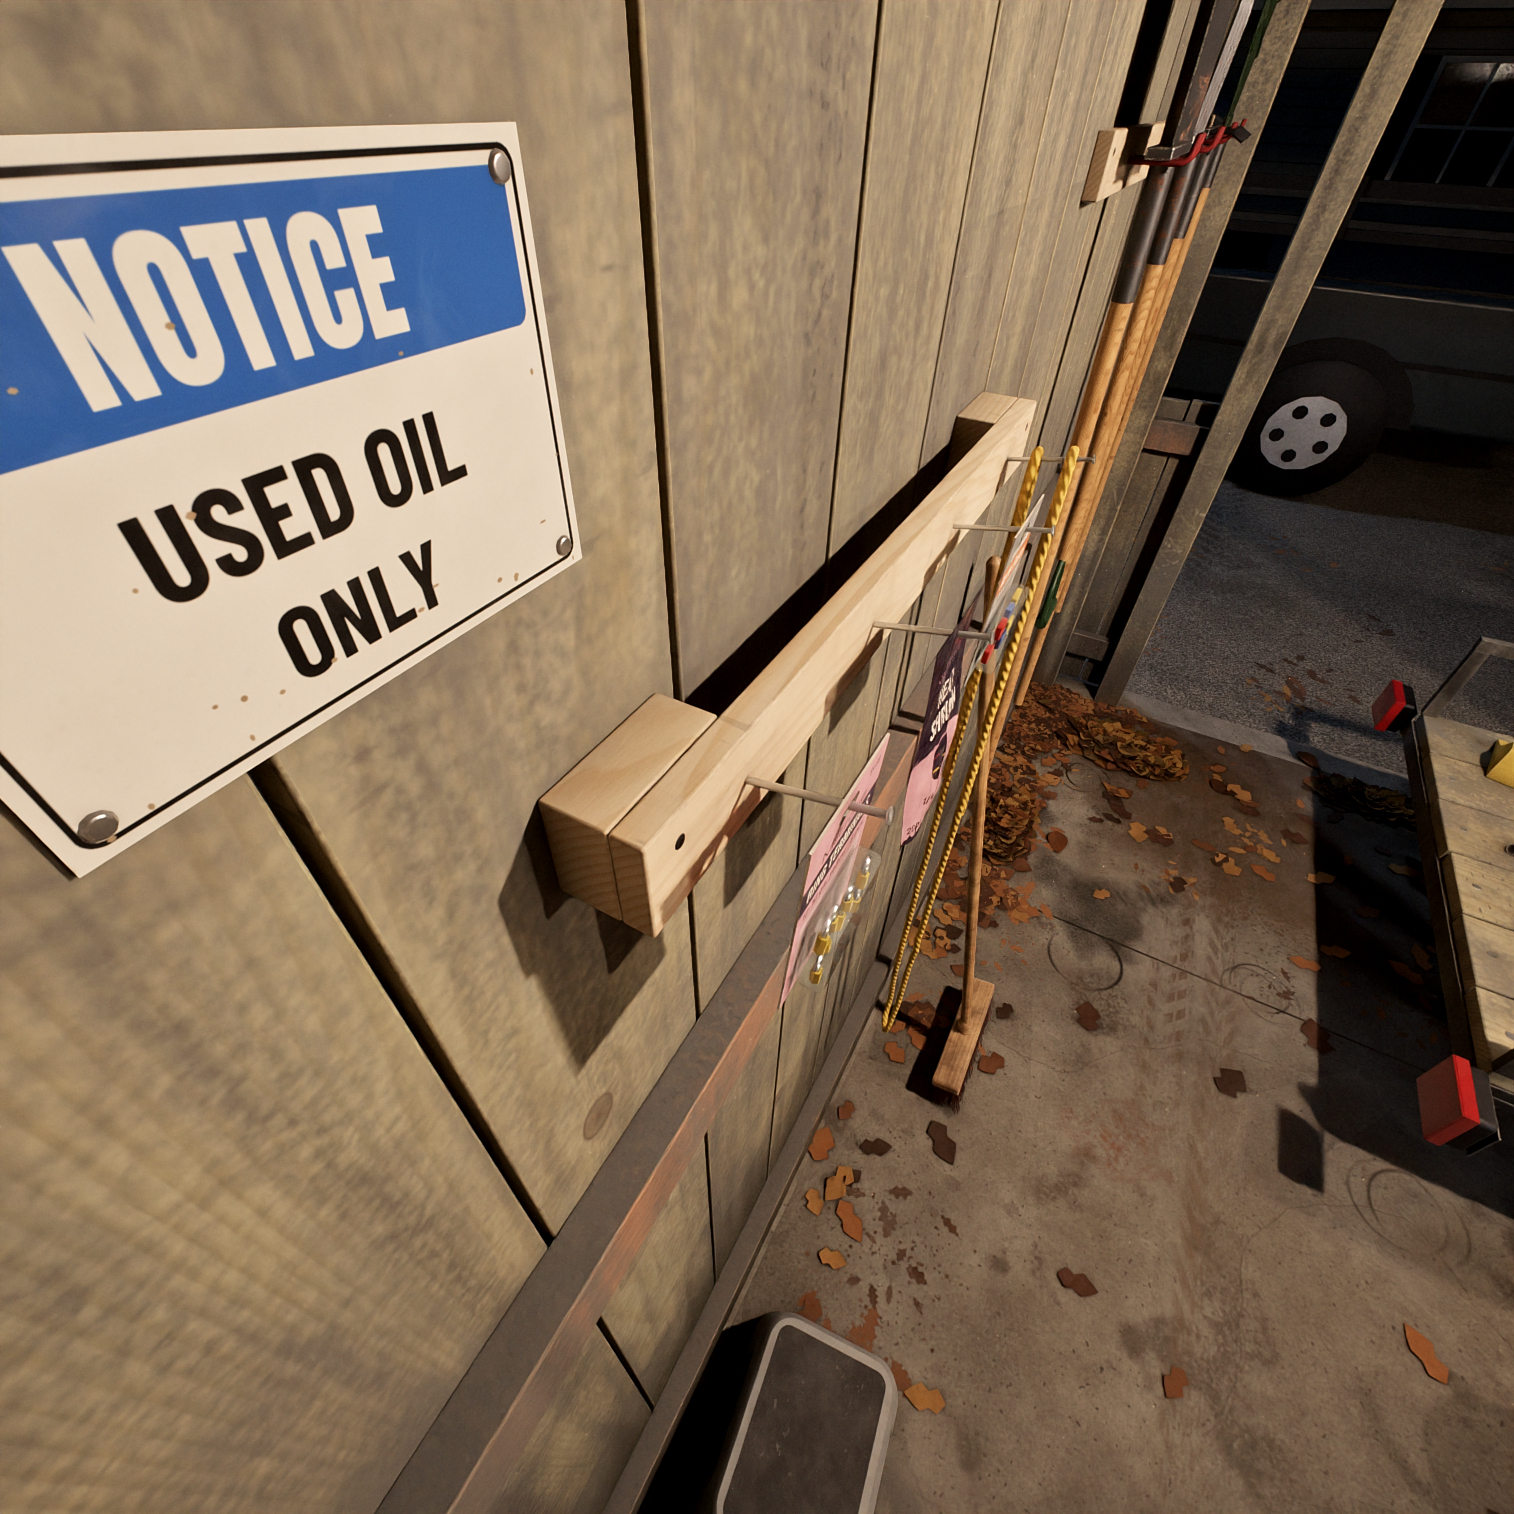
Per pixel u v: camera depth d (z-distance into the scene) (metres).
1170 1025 1.904
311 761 0.209
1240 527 4.267
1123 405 1.722
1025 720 2.810
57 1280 0.196
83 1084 0.184
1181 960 2.046
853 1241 1.532
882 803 0.867
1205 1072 1.814
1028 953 2.055
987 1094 1.763
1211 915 2.163
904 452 0.594
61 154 0.123
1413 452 5.248
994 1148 1.673
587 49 0.208
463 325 0.201
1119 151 0.855
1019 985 1.980
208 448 0.158
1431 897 1.716
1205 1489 1.270
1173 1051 1.853
